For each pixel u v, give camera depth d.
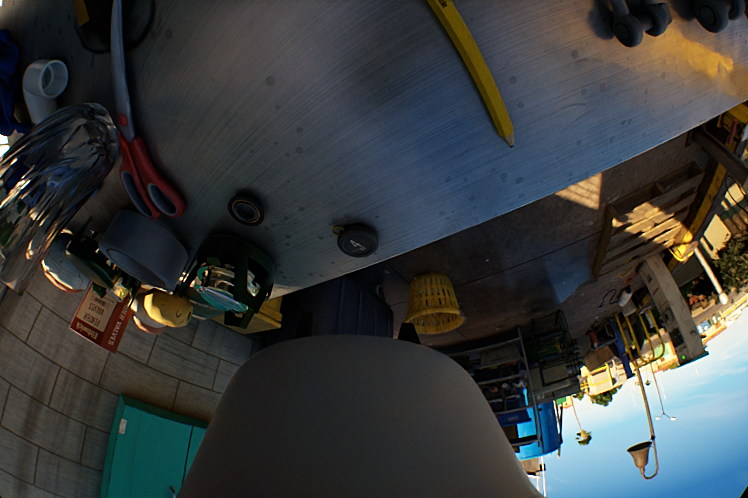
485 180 0.170
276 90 0.127
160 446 0.530
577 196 1.211
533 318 2.619
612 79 0.097
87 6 0.054
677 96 0.083
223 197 0.191
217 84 0.121
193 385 0.987
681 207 0.972
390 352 0.052
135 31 0.082
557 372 2.614
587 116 0.120
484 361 2.826
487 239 1.539
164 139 0.146
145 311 0.343
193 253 0.259
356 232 0.204
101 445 0.428
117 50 0.082
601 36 0.080
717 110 0.068
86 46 0.074
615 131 0.122
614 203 1.199
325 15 0.097
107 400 0.568
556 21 0.083
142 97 0.118
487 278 1.898
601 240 1.453
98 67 0.090
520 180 0.167
